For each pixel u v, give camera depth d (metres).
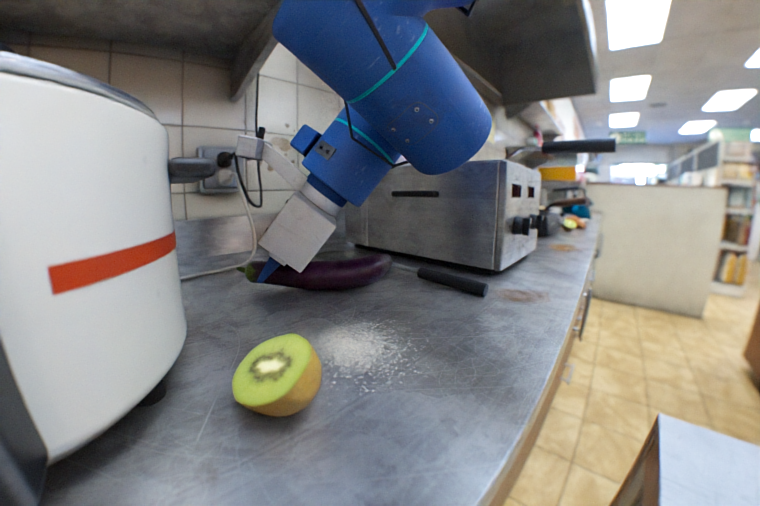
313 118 0.746
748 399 0.747
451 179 0.453
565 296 0.319
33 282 0.077
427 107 0.207
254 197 0.667
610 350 1.454
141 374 0.123
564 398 1.133
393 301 0.340
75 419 0.086
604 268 2.252
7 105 0.063
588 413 1.002
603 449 0.798
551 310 0.282
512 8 1.128
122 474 0.100
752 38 1.421
